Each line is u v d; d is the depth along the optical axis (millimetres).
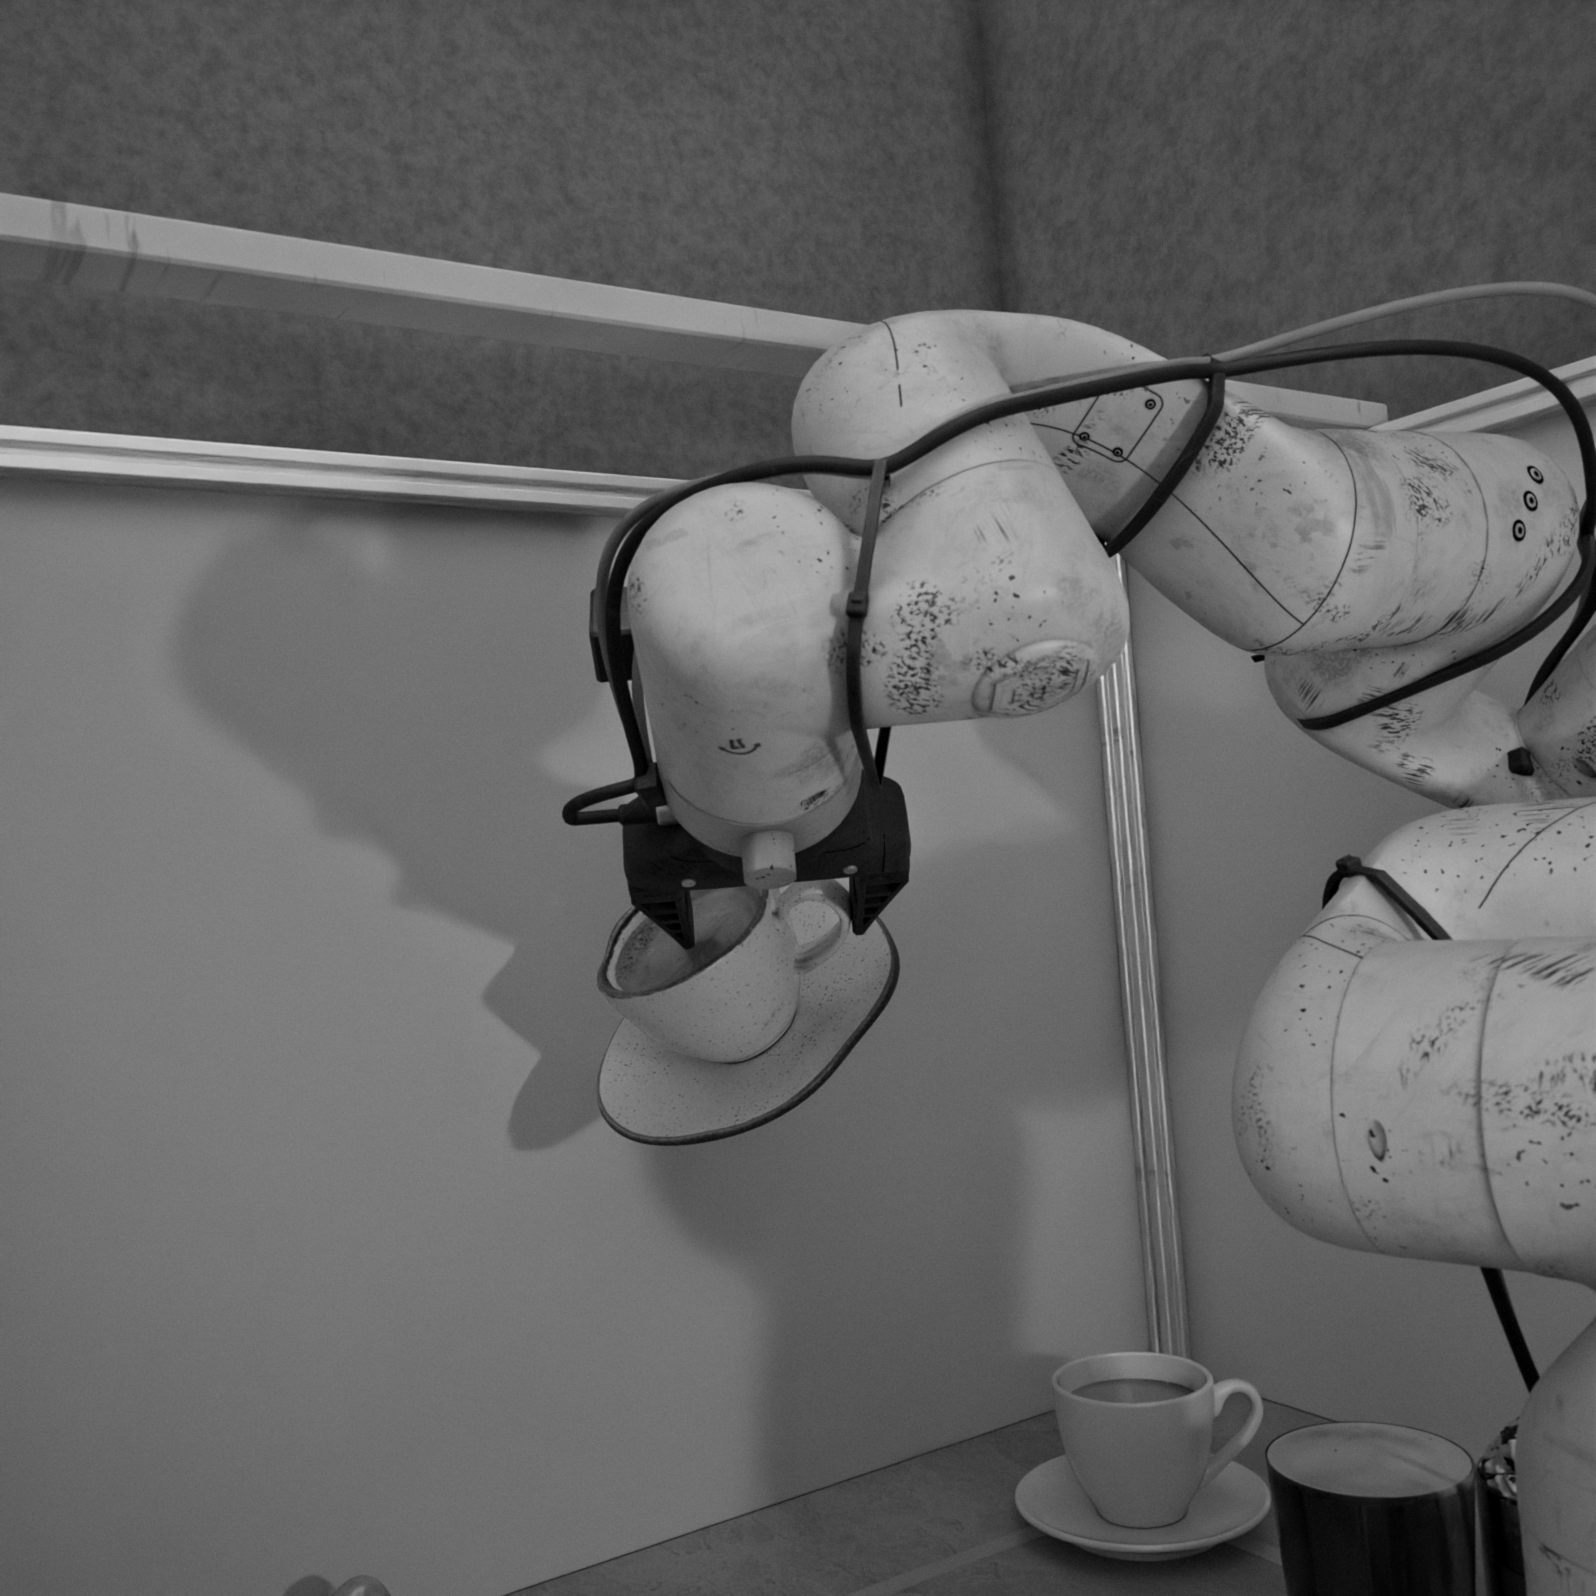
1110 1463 813
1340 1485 625
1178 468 565
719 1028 702
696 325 659
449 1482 805
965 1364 988
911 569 472
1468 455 600
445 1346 809
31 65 1014
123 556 754
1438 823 551
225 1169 758
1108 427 574
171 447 750
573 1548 839
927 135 1407
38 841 724
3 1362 701
